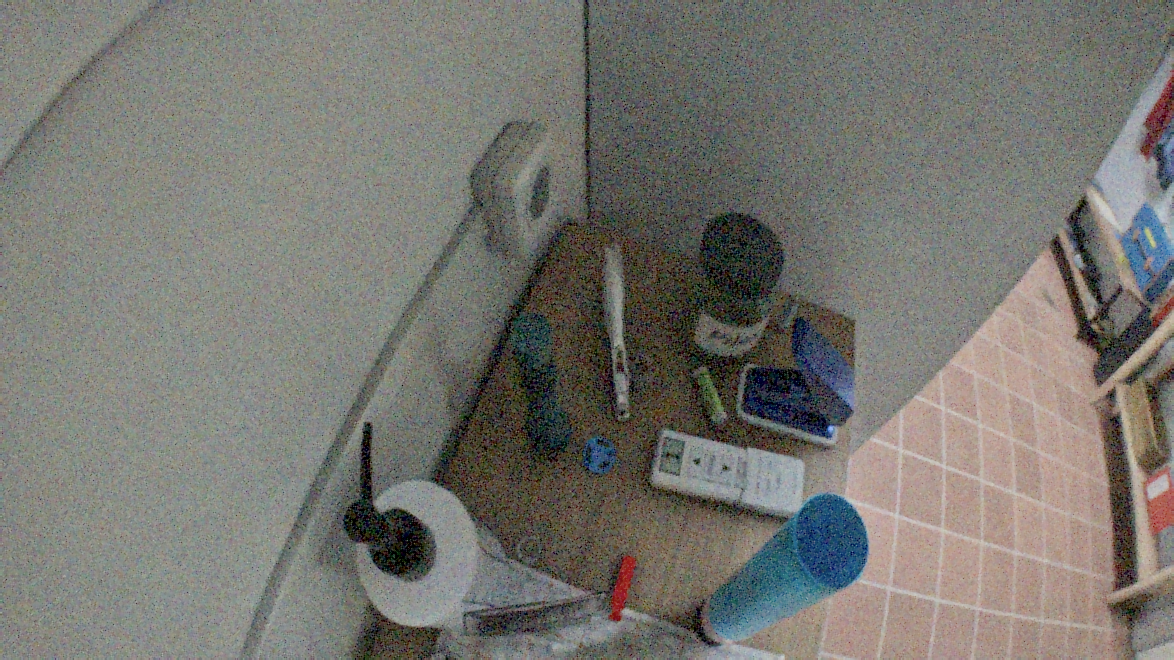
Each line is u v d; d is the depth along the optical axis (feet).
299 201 0.577
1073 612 2.607
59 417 0.254
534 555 1.135
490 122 1.053
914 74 1.016
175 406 0.431
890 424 4.013
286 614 0.668
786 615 0.644
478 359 1.399
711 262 1.124
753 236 1.163
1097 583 2.657
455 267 1.033
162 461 0.416
